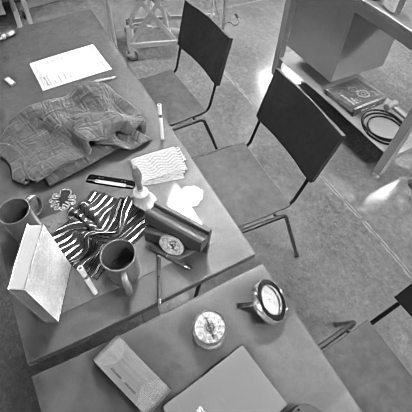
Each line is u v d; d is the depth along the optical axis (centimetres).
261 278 86.3
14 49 145.1
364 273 169.2
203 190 102.4
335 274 168.4
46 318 75.4
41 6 326.8
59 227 89.2
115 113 108.5
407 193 200.4
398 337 150.5
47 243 71.7
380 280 167.2
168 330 78.1
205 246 86.2
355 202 195.2
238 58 278.2
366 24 190.0
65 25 157.6
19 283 62.4
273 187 142.1
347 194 198.4
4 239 90.3
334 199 196.0
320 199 195.6
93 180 102.9
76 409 67.6
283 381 72.5
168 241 86.0
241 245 91.7
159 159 107.9
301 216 188.2
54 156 102.8
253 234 180.2
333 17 193.2
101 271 84.8
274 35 301.9
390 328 153.0
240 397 69.4
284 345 77.0
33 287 65.1
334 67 207.8
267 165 209.9
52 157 102.5
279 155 215.3
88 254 88.2
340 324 137.6
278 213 188.8
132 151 110.9
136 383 68.2
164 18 271.8
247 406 68.4
